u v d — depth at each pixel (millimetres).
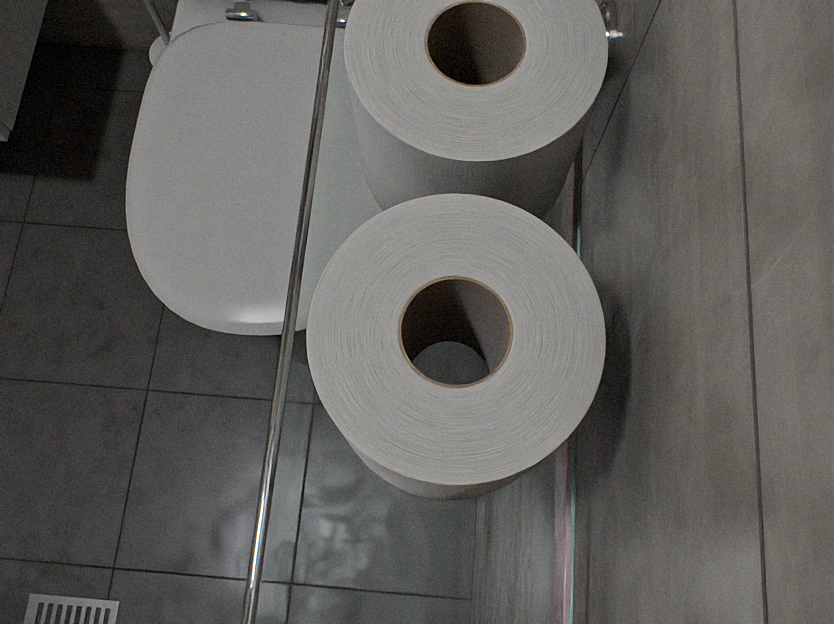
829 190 168
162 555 1327
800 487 171
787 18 197
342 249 303
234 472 1369
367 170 391
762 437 193
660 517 273
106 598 1307
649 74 337
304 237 372
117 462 1376
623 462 332
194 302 988
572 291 297
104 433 1392
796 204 184
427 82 326
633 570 303
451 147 316
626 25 393
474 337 369
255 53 1096
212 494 1357
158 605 1303
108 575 1318
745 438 203
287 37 1105
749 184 214
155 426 1395
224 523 1342
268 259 1001
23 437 1391
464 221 306
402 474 277
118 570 1320
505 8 337
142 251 1011
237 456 1377
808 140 180
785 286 186
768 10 209
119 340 1445
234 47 1100
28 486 1365
